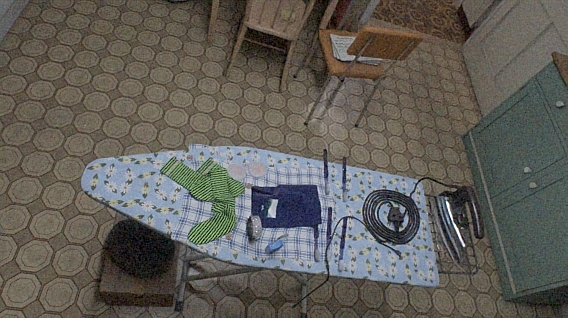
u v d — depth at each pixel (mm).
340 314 1839
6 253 1558
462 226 1158
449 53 3358
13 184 1710
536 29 2627
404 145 2579
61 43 2197
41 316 1480
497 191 2351
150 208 952
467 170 2633
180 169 1031
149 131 2062
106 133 1981
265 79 2522
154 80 2252
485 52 3108
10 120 1863
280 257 984
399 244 1112
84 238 1681
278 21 2159
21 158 1782
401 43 1862
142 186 977
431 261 1113
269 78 2538
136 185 973
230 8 2802
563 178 1935
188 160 1055
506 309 2129
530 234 2068
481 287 2158
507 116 2392
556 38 2450
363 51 1869
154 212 950
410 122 2720
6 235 1593
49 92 2008
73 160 1853
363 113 2432
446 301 2045
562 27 2403
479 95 3076
